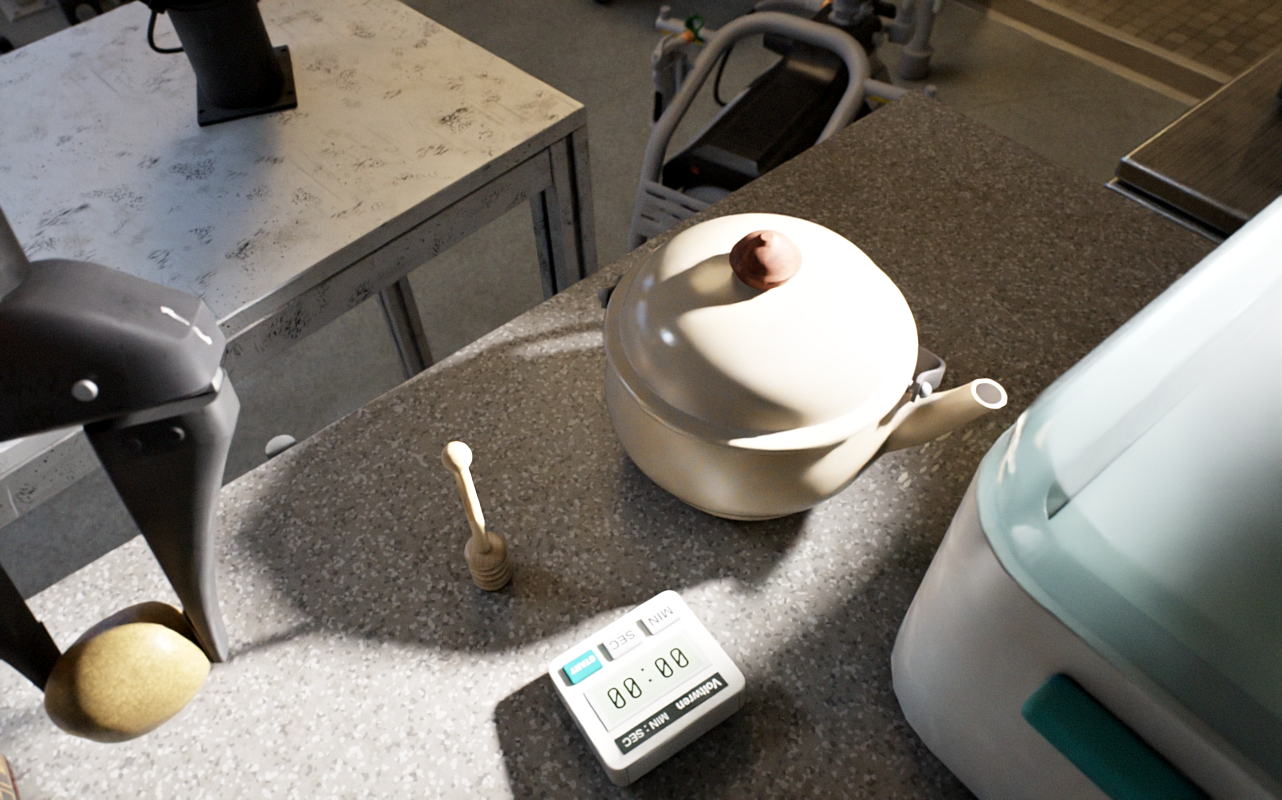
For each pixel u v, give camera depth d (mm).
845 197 617
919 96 688
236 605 445
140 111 716
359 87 720
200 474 266
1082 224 587
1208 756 240
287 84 722
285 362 1775
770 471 398
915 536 449
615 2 2613
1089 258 567
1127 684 251
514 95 700
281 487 489
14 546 1538
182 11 641
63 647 436
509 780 385
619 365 412
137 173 663
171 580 286
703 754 388
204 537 280
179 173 660
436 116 688
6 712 417
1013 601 276
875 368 387
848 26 1710
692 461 406
